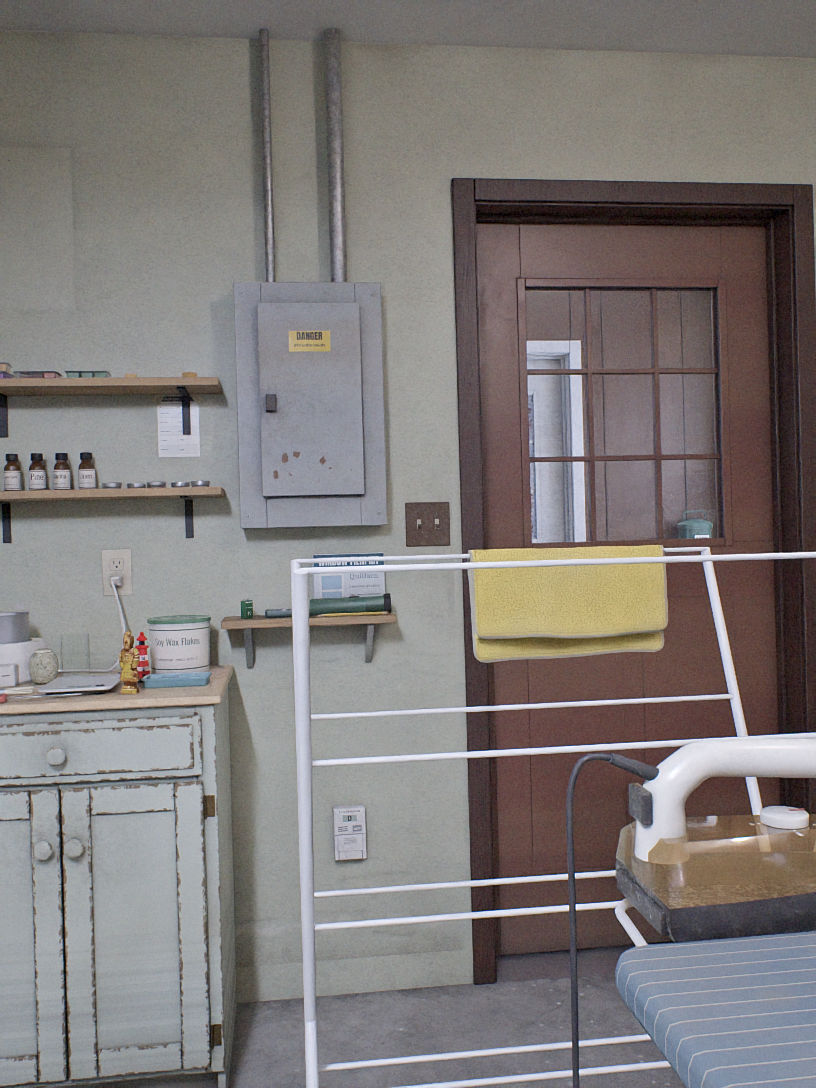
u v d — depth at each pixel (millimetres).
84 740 1902
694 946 669
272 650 2437
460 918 1098
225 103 2420
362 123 2462
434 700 2488
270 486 2318
